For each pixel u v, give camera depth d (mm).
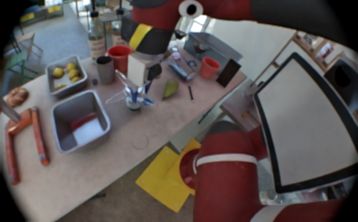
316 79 126
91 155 283
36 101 282
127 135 354
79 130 302
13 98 212
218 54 648
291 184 128
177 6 134
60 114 253
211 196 168
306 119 138
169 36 185
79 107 298
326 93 107
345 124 74
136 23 154
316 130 116
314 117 124
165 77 562
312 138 120
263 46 806
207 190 180
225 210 138
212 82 664
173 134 410
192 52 770
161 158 1101
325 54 376
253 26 797
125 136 350
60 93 310
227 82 639
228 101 612
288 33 618
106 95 407
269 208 96
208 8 162
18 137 196
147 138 371
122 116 384
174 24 168
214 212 145
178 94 523
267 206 105
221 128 247
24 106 249
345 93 78
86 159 272
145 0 117
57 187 197
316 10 60
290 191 125
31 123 240
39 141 217
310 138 123
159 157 1101
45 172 200
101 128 332
